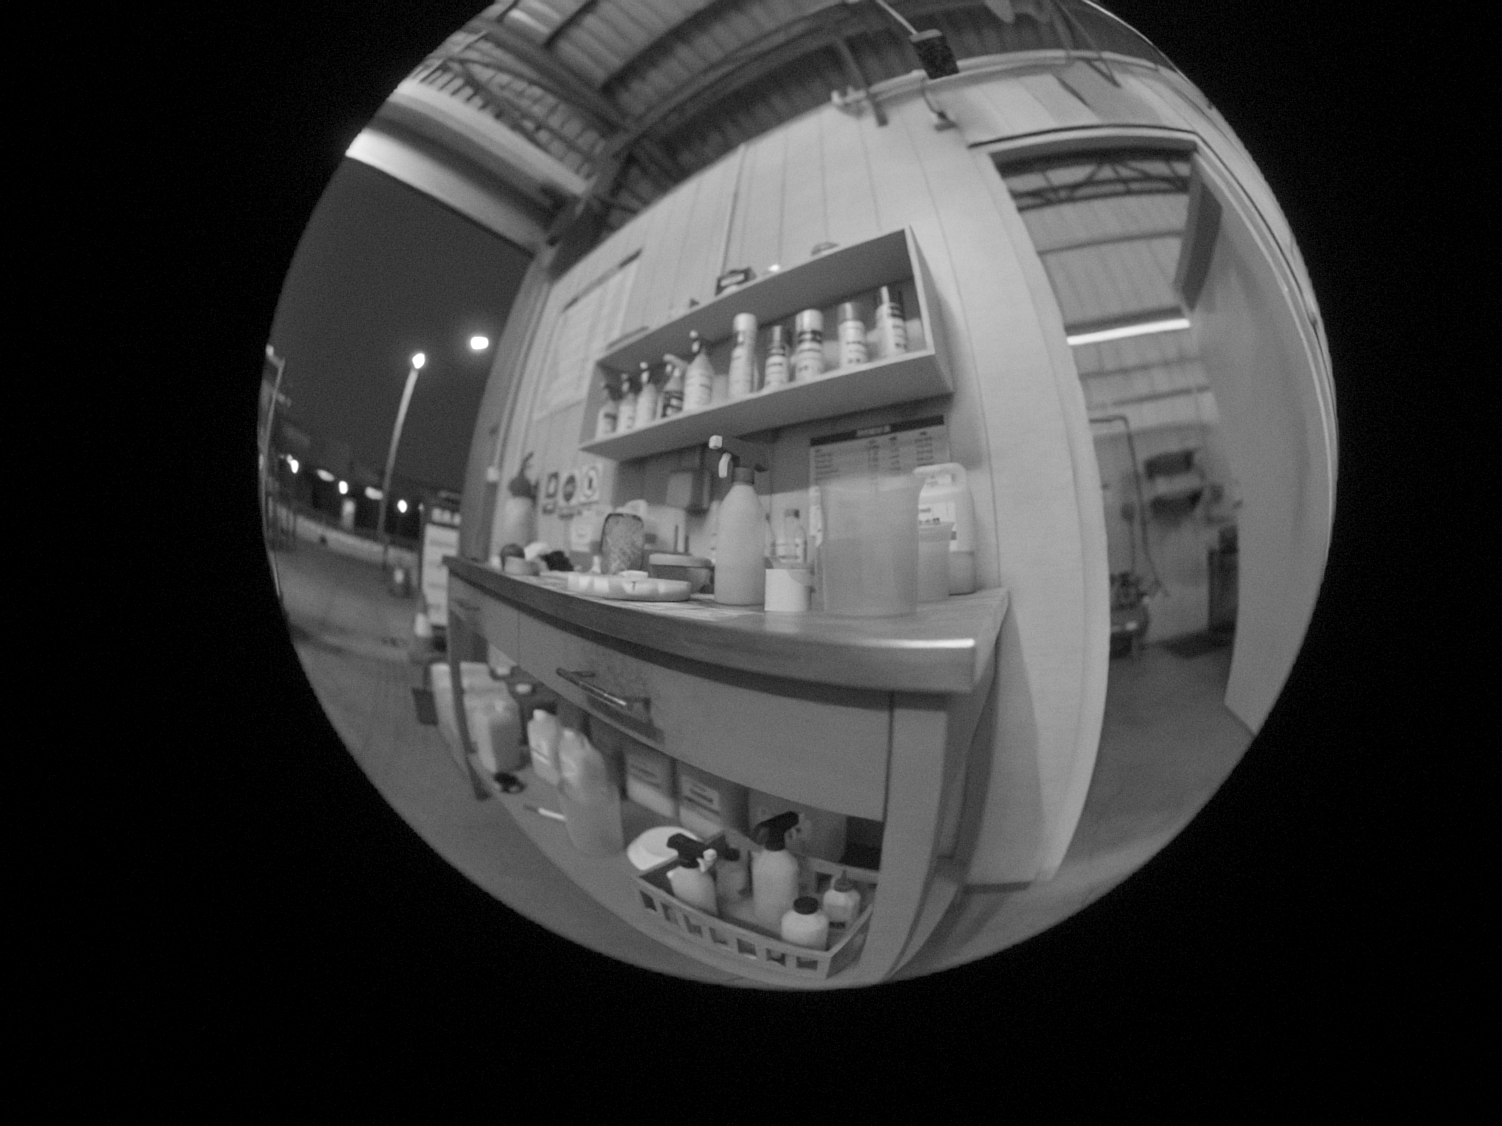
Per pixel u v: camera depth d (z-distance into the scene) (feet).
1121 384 10.026
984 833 1.827
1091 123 2.688
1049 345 2.716
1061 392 2.595
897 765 0.739
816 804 0.802
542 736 2.594
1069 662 2.036
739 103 12.269
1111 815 1.879
